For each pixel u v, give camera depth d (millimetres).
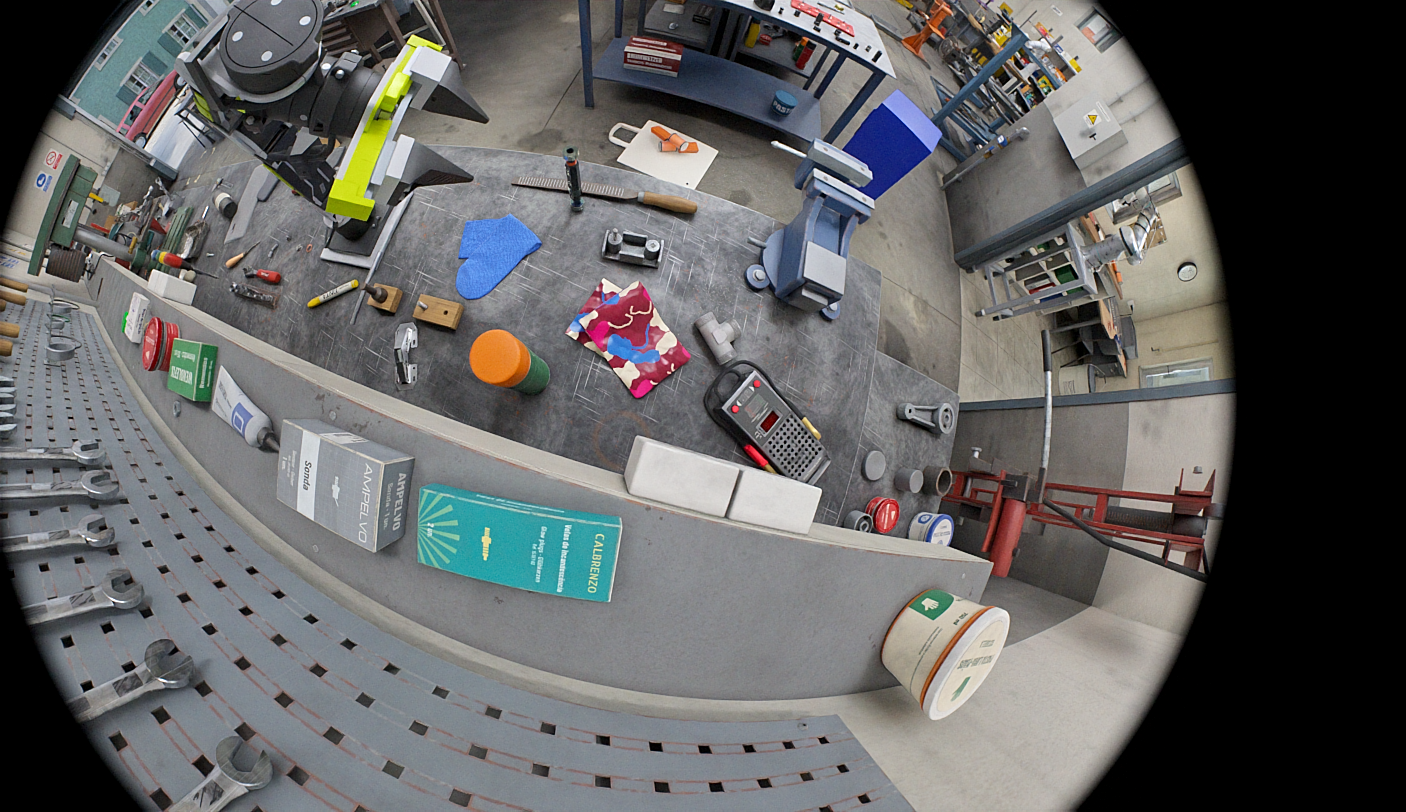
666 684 244
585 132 1570
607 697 230
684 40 1466
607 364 584
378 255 512
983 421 1213
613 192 591
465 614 248
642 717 192
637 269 595
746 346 587
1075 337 1556
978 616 159
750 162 1566
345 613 193
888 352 1505
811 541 254
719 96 1406
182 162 1654
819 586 251
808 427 548
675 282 594
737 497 274
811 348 588
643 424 578
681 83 1410
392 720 122
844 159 440
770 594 250
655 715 215
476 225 595
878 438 678
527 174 607
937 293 1534
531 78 1603
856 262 601
